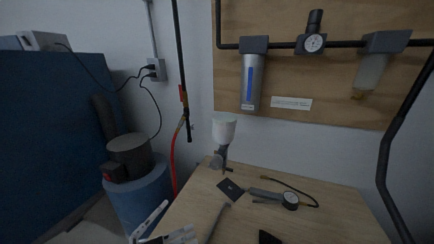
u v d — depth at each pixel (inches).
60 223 26.53
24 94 19.04
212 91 28.02
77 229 50.70
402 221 16.49
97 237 48.47
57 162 23.06
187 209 22.48
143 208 25.71
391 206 17.58
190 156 37.42
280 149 28.40
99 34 31.06
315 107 22.74
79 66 24.12
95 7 28.74
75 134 24.81
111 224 52.28
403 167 22.83
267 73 22.96
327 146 25.28
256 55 19.04
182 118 27.07
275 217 21.41
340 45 16.88
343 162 25.51
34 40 20.38
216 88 26.76
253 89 20.96
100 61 26.97
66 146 23.87
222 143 19.97
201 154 35.86
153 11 25.43
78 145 25.42
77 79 24.09
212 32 23.10
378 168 19.68
